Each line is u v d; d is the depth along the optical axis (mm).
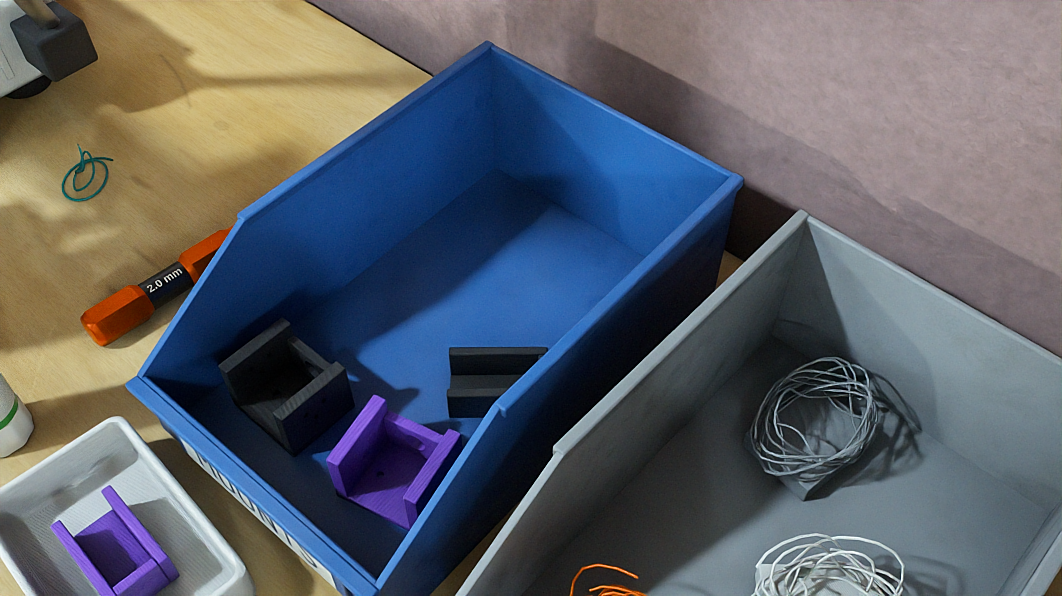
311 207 401
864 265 368
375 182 425
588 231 468
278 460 392
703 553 367
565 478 324
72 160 504
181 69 549
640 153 416
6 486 364
